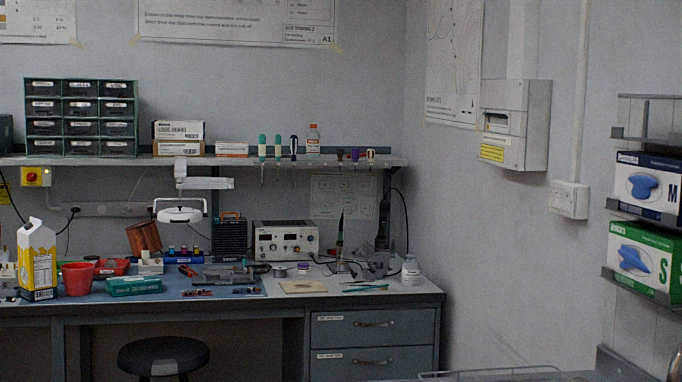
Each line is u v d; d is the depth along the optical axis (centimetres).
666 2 153.9
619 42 170.5
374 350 273.2
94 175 319.8
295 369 290.6
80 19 310.4
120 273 285.0
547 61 204.5
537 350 211.2
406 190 336.6
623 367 166.0
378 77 336.9
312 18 327.5
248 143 310.2
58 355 252.5
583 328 186.6
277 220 327.5
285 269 288.8
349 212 342.7
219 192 330.6
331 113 335.1
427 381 168.2
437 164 294.7
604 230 177.0
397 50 336.8
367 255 290.0
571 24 191.7
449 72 279.3
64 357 253.5
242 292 265.1
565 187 186.5
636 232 150.5
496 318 239.1
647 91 160.3
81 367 319.7
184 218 274.2
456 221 274.2
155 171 324.2
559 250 198.4
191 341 285.0
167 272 292.2
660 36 155.9
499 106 214.5
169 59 319.1
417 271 280.4
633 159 151.4
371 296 267.7
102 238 323.9
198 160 299.4
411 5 327.8
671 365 100.8
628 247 152.3
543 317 207.5
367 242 325.4
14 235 317.0
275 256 312.9
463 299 267.7
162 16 315.8
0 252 305.2
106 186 321.3
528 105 201.1
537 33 209.2
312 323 267.5
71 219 308.4
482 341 250.6
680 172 137.1
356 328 270.8
